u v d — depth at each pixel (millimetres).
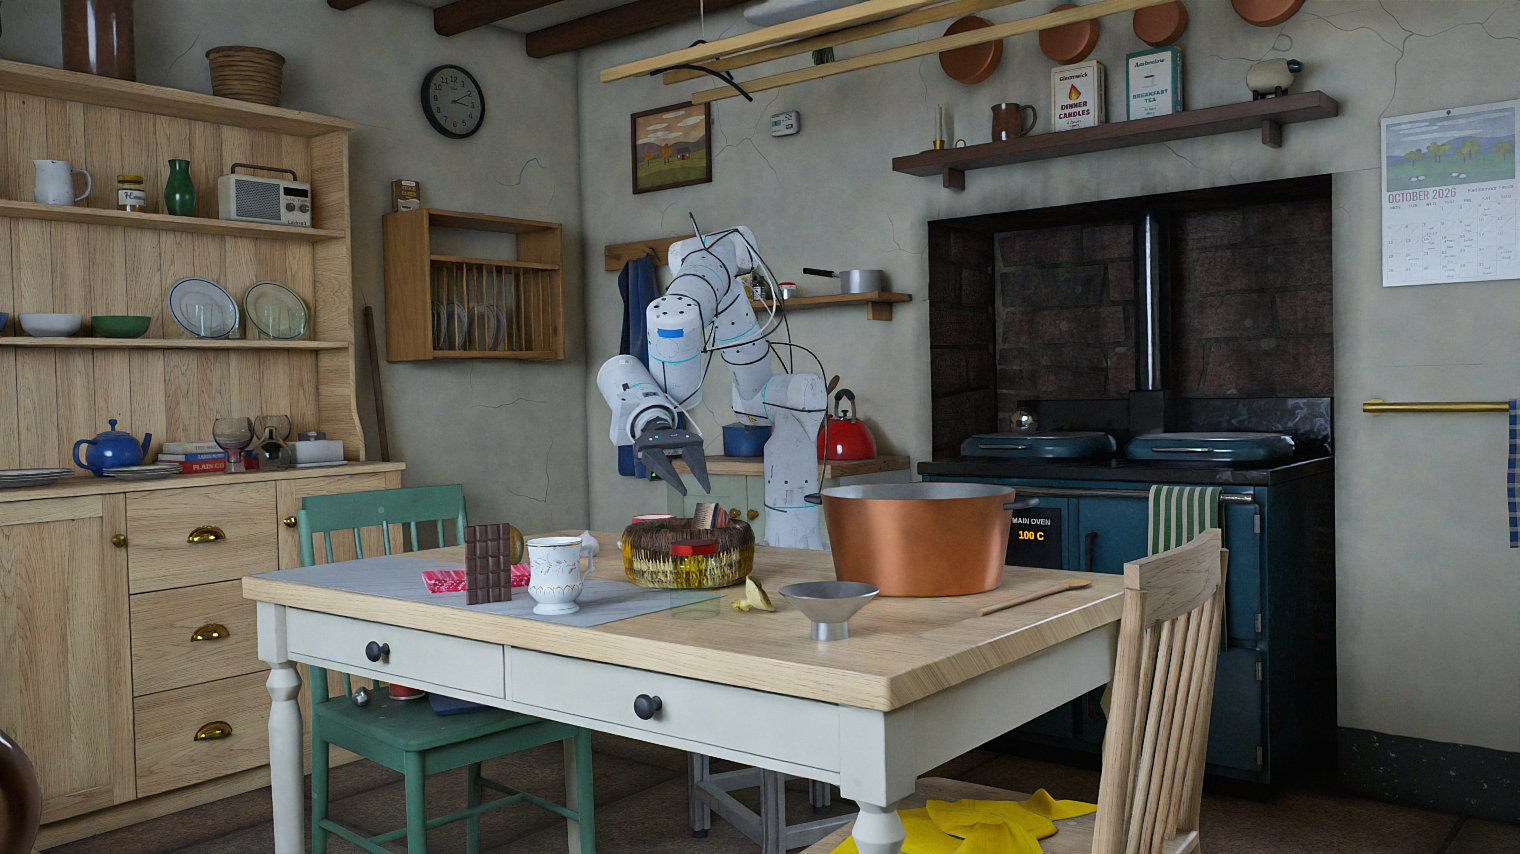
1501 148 2900
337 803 3278
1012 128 3570
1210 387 3801
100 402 3449
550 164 4771
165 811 3213
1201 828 2953
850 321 4093
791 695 1495
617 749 3708
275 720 2217
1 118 3255
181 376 3627
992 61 3688
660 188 4598
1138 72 3357
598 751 3703
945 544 1824
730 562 1964
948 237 4025
